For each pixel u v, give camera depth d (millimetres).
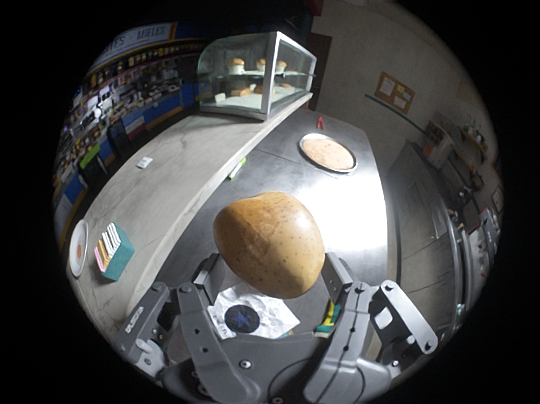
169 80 2739
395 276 1119
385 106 1463
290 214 88
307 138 821
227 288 311
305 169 639
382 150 1991
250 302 296
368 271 371
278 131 840
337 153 765
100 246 97
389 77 1095
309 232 85
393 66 929
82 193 865
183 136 411
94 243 119
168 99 2661
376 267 379
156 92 2263
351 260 396
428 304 418
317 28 956
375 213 530
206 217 434
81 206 797
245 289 311
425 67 565
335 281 74
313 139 824
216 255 91
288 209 91
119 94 1409
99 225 153
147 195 247
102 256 90
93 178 999
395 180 1856
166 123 2777
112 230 131
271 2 3696
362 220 500
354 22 647
